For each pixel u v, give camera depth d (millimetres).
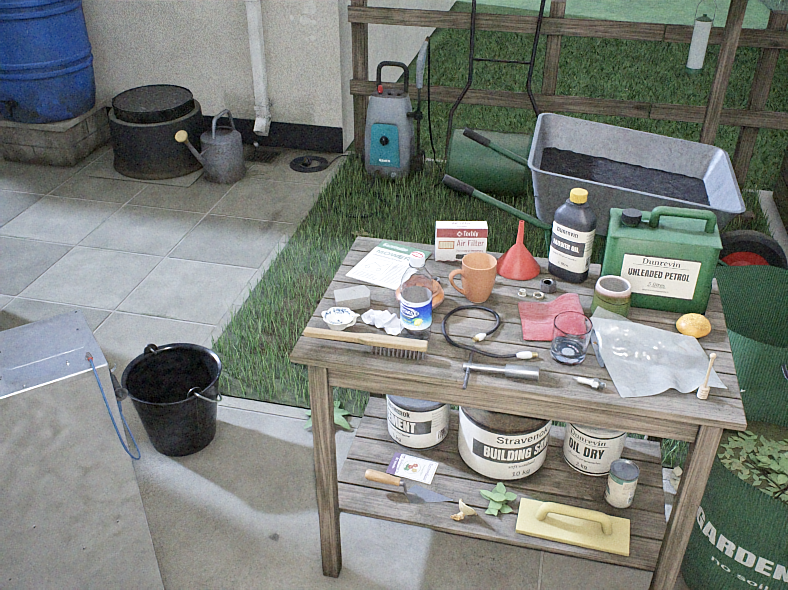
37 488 1639
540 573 2146
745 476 1998
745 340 2301
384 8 4103
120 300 3282
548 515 2009
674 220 1862
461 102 4277
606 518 1938
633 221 1824
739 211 2730
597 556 1920
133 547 1860
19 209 3987
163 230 3801
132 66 4628
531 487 2108
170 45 4499
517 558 2185
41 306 3242
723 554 1914
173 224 3853
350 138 4718
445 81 5827
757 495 1779
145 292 3333
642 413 1586
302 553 2198
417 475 2141
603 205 2854
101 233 3774
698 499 1680
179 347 2580
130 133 4161
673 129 4957
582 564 2168
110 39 4567
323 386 1760
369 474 2066
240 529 2268
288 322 3019
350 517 2306
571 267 1959
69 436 1620
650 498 2076
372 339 1711
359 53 4284
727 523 1873
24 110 4232
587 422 1654
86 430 1635
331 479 1920
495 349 1746
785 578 1838
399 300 1856
